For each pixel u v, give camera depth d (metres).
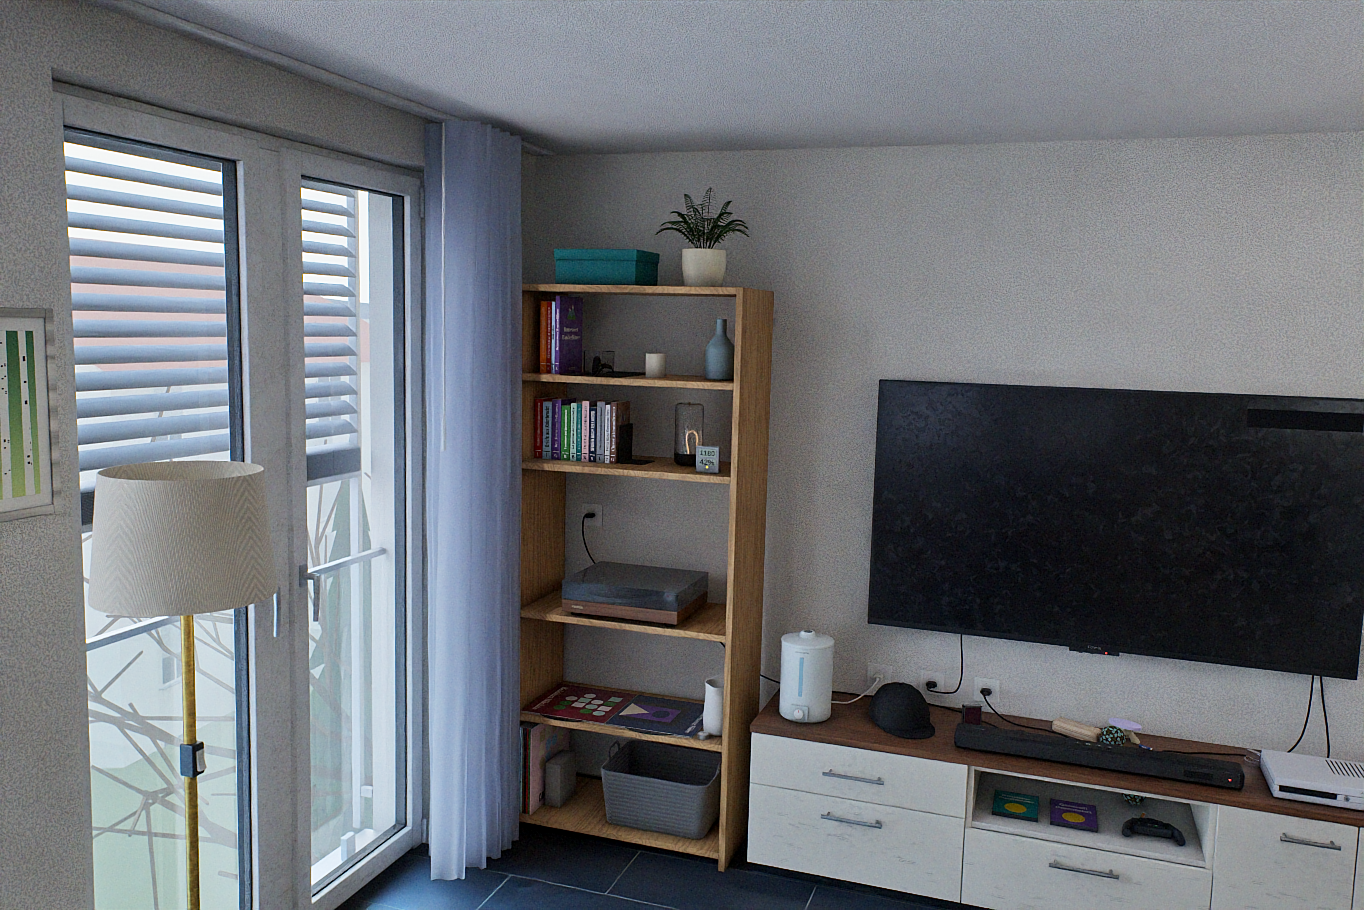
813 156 3.710
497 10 2.145
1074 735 3.500
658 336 3.960
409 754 3.658
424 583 3.679
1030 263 3.522
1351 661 3.282
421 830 3.734
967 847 3.349
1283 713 3.426
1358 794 3.027
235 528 1.848
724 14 2.128
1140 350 3.445
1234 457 3.323
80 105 2.290
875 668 3.822
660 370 3.661
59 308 2.179
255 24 2.310
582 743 4.242
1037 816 3.373
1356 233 3.226
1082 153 3.439
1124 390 3.403
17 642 2.141
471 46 2.436
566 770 3.983
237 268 2.775
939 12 2.081
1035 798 3.501
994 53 2.379
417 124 3.305
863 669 3.846
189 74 2.456
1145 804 3.515
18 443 2.097
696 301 3.899
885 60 2.462
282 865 3.093
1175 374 3.420
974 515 3.591
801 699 3.549
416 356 3.521
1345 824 3.003
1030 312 3.538
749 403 3.564
